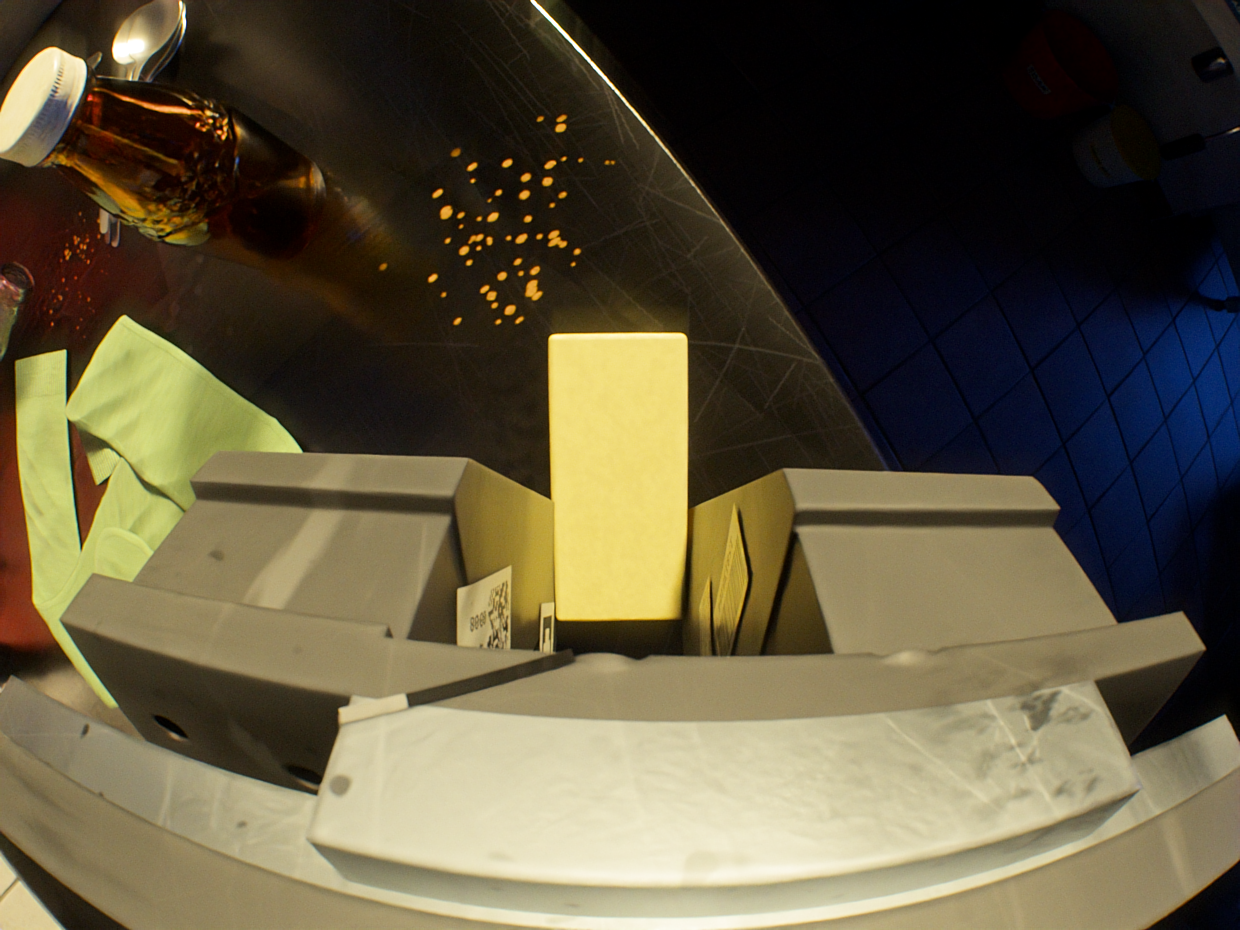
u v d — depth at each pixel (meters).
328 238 0.217
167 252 0.213
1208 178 0.810
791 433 0.233
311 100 0.207
